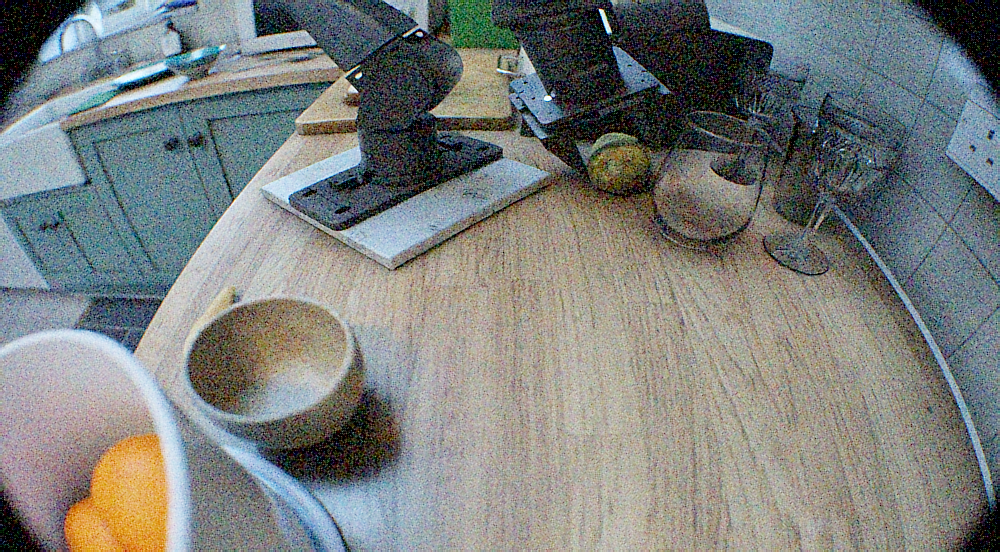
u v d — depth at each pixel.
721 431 0.253
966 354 0.259
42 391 0.131
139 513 0.122
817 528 0.199
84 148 0.874
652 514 0.216
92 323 1.377
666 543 0.202
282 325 0.252
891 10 0.262
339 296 0.323
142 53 1.131
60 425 0.145
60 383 0.135
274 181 0.415
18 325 1.322
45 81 1.086
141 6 1.130
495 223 0.391
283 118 0.903
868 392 0.271
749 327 0.316
